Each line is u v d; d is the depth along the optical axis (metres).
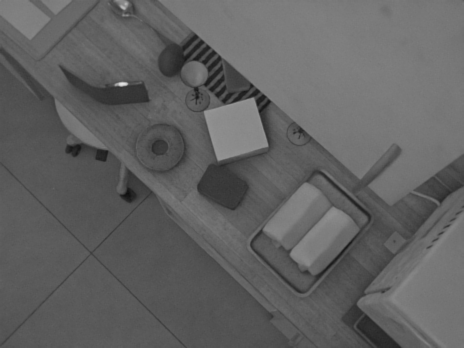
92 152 2.332
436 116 0.531
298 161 1.416
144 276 2.232
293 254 1.327
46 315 2.202
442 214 1.232
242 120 1.380
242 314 2.203
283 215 1.338
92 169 2.317
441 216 1.223
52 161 2.324
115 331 2.190
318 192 1.333
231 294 2.218
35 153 2.331
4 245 2.256
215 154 1.414
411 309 1.026
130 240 2.260
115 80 1.459
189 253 2.250
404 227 1.383
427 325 1.021
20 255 2.248
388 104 0.581
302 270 1.353
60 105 1.853
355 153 0.740
